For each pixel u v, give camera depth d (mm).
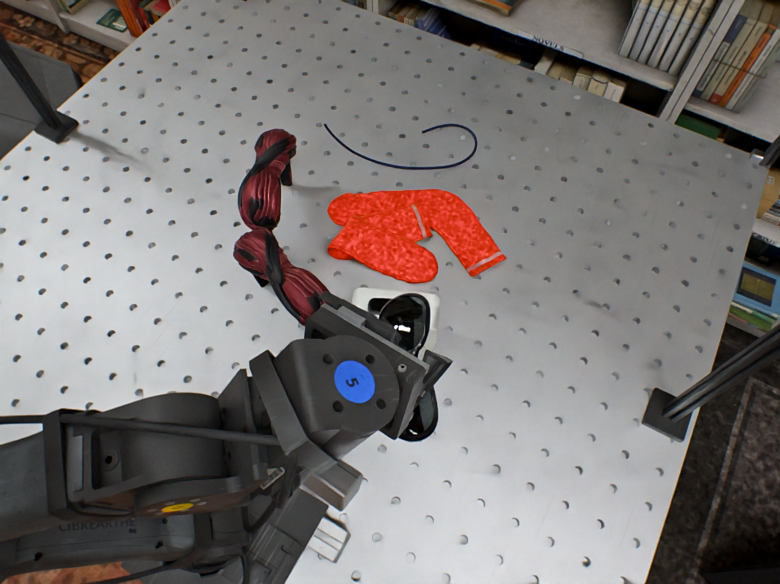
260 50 1191
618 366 862
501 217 990
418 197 1001
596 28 1348
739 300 1647
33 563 448
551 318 899
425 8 1523
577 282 930
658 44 1232
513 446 805
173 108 1111
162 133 1091
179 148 1062
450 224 972
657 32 1212
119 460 325
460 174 1035
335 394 317
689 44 1195
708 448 1619
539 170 1052
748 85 1196
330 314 452
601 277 935
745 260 1805
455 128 1088
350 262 946
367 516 760
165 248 958
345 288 923
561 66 1443
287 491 303
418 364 429
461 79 1151
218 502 343
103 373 853
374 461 794
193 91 1133
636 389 844
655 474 786
